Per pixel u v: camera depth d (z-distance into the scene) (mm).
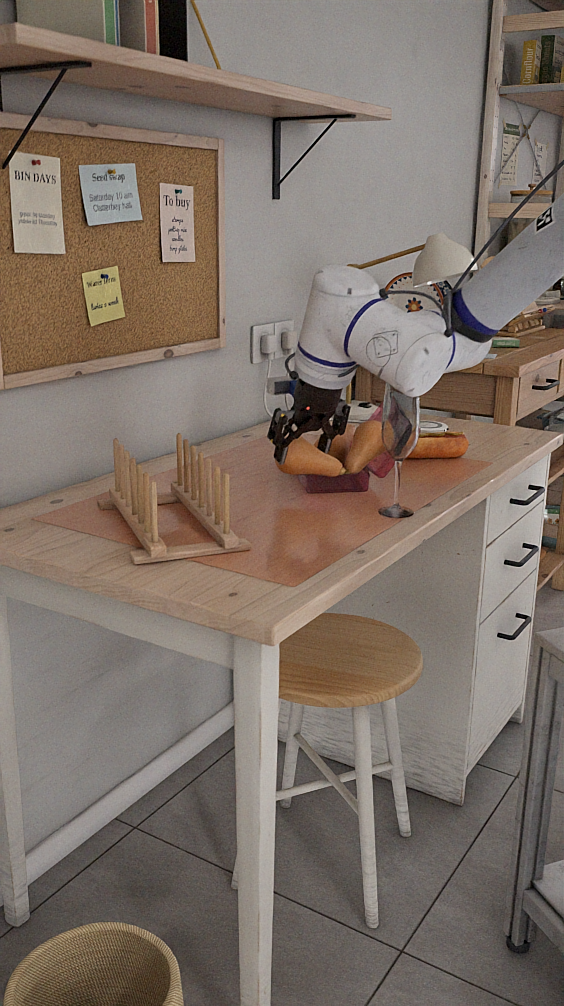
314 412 1480
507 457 1820
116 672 1820
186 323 1798
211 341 1868
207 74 1420
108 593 1200
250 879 1230
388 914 1633
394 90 2382
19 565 1284
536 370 2334
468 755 1914
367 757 1554
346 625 1723
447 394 2310
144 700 1916
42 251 1451
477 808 1928
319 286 1328
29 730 1637
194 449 1410
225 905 1649
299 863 1758
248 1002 1302
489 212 2964
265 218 1985
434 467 1737
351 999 1455
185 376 1843
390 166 2436
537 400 2389
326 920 1617
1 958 1525
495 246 3212
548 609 2906
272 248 2028
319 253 2203
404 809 1809
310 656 1601
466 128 2819
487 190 2937
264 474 1675
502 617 1949
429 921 1618
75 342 1552
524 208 2902
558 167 1192
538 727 1413
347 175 2252
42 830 1714
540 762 1429
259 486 1601
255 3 1825
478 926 1608
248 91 1521
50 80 1424
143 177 1623
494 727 2049
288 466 1533
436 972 1510
